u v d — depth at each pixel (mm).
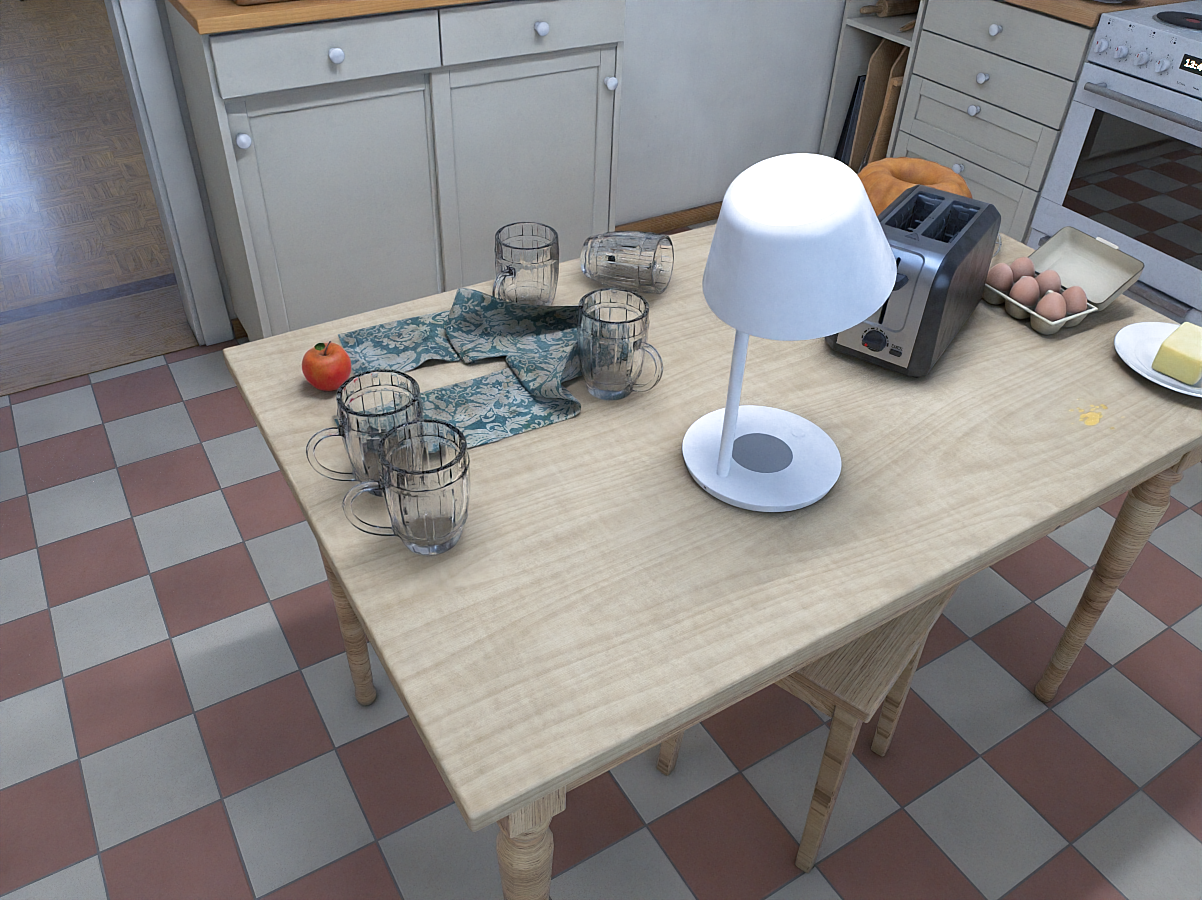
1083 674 1837
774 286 888
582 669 878
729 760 1664
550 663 882
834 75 3337
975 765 1669
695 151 3219
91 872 1458
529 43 2213
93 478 2195
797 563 996
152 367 2563
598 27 2285
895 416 1211
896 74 3189
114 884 1445
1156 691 1809
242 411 2419
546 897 1044
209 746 1647
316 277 2314
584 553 998
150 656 1796
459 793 774
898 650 1301
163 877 1458
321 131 2119
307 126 2096
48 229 3199
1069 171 2661
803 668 1272
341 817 1552
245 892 1445
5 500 2124
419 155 2280
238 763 1623
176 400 2447
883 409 1222
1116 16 2424
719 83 3112
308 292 2324
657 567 985
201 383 2511
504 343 1303
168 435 2331
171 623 1862
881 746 1663
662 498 1071
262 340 1302
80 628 1842
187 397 2459
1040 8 2574
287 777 1606
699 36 2967
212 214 2430
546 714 837
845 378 1276
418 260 2441
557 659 886
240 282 2356
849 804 1602
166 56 2190
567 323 1359
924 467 1131
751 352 1320
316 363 1172
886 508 1070
